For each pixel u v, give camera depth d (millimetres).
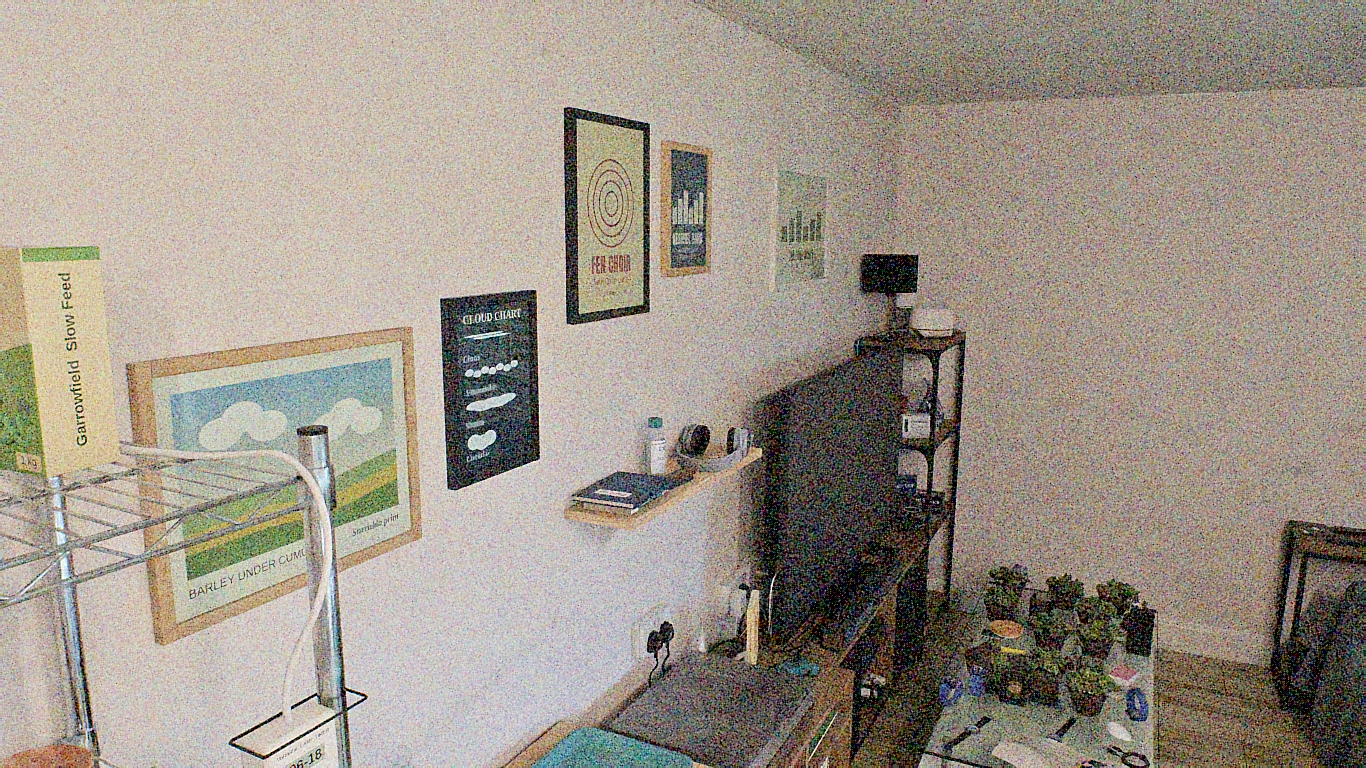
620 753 1804
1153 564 3899
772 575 3098
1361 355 3436
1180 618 3879
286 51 1215
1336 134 3369
